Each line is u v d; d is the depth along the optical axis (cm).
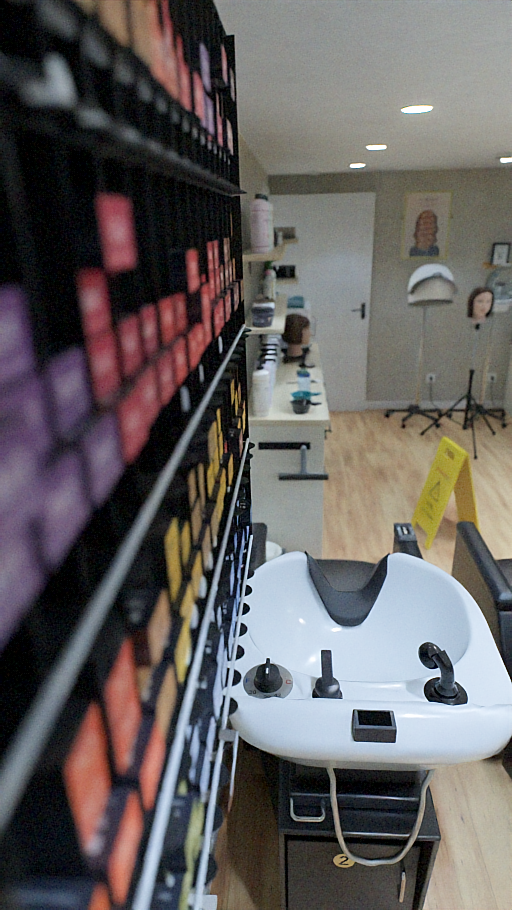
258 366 266.9
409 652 136.4
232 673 69.9
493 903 157.4
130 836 27.8
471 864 167.0
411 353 546.4
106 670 28.0
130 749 30.6
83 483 22.5
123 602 29.9
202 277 55.9
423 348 505.5
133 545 27.7
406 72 157.3
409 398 564.2
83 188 26.1
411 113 219.7
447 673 102.2
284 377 341.4
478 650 115.6
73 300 23.7
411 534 218.9
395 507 374.2
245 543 98.8
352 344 536.1
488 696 104.4
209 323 54.3
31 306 19.5
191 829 40.1
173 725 40.7
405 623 140.0
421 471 426.0
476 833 175.4
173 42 42.4
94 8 23.7
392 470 429.2
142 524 29.4
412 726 95.0
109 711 27.4
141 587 34.4
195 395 52.6
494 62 149.7
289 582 144.3
